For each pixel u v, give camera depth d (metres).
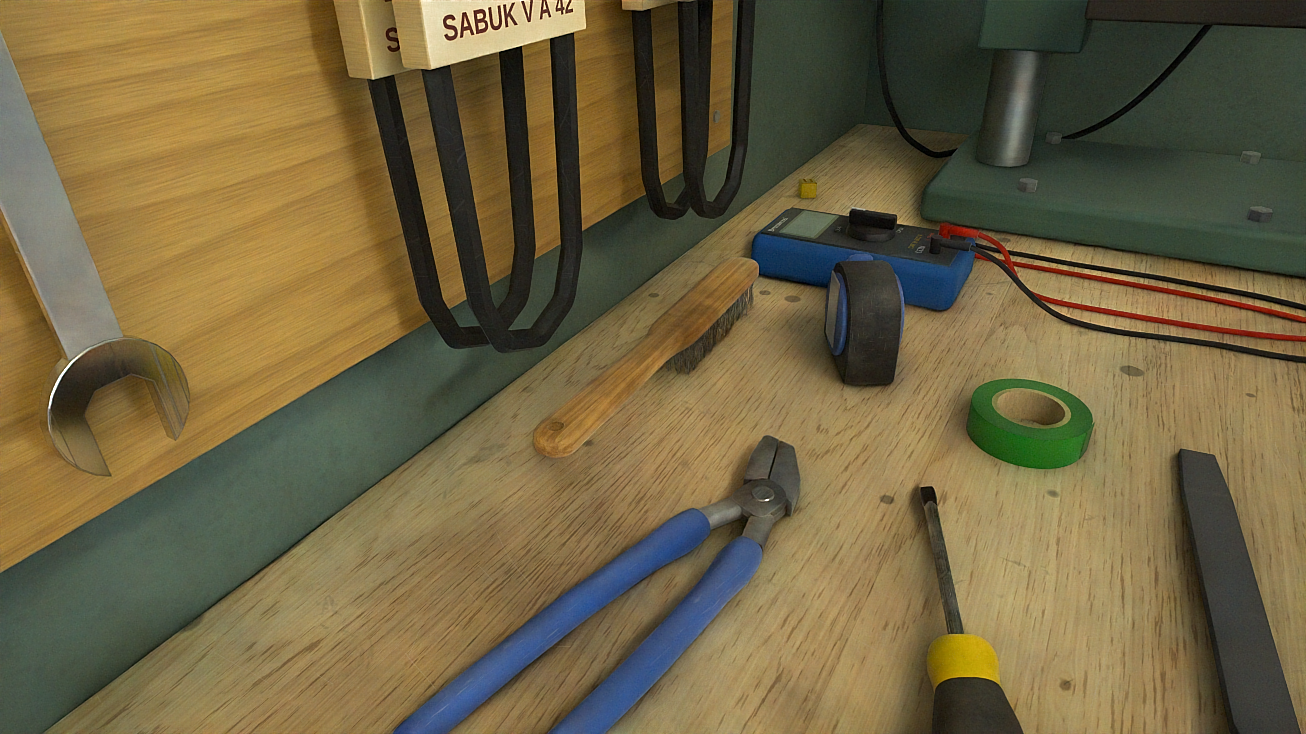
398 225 0.377
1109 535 0.392
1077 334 0.563
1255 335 0.550
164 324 0.291
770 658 0.336
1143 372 0.518
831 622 0.351
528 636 0.332
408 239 0.350
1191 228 0.646
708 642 0.344
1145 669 0.325
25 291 0.251
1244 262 0.637
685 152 0.491
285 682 0.333
